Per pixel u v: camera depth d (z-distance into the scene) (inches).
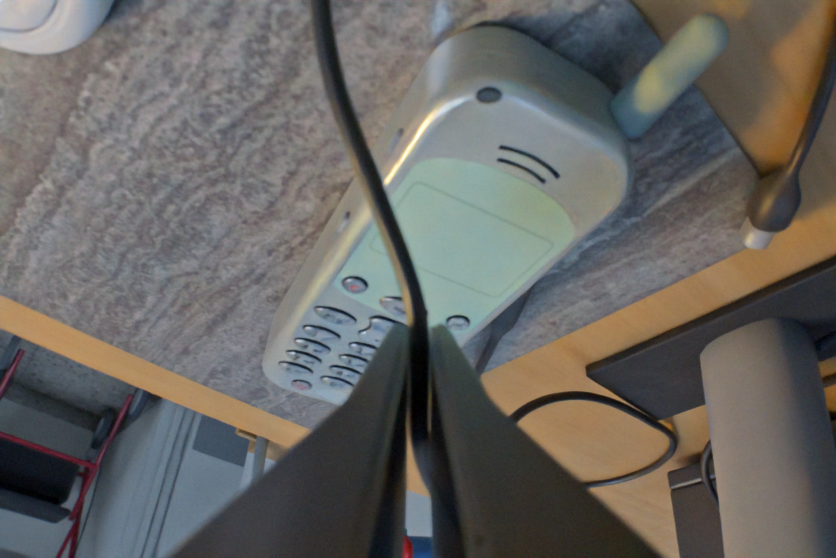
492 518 2.00
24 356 86.37
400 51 4.62
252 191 5.93
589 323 7.48
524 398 9.33
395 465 2.81
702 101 4.79
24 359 87.20
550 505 2.06
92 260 6.98
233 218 6.26
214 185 5.89
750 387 6.78
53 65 4.78
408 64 4.71
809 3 4.08
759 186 5.31
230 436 87.94
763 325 7.05
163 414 83.79
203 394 9.91
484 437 2.51
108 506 84.71
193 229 6.43
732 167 5.33
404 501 3.45
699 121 4.96
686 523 10.23
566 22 4.33
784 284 6.62
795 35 4.29
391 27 4.45
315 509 2.02
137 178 5.84
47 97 5.05
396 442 2.84
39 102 5.09
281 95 5.00
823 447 6.16
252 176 5.77
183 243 6.64
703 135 5.07
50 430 95.96
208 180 5.83
